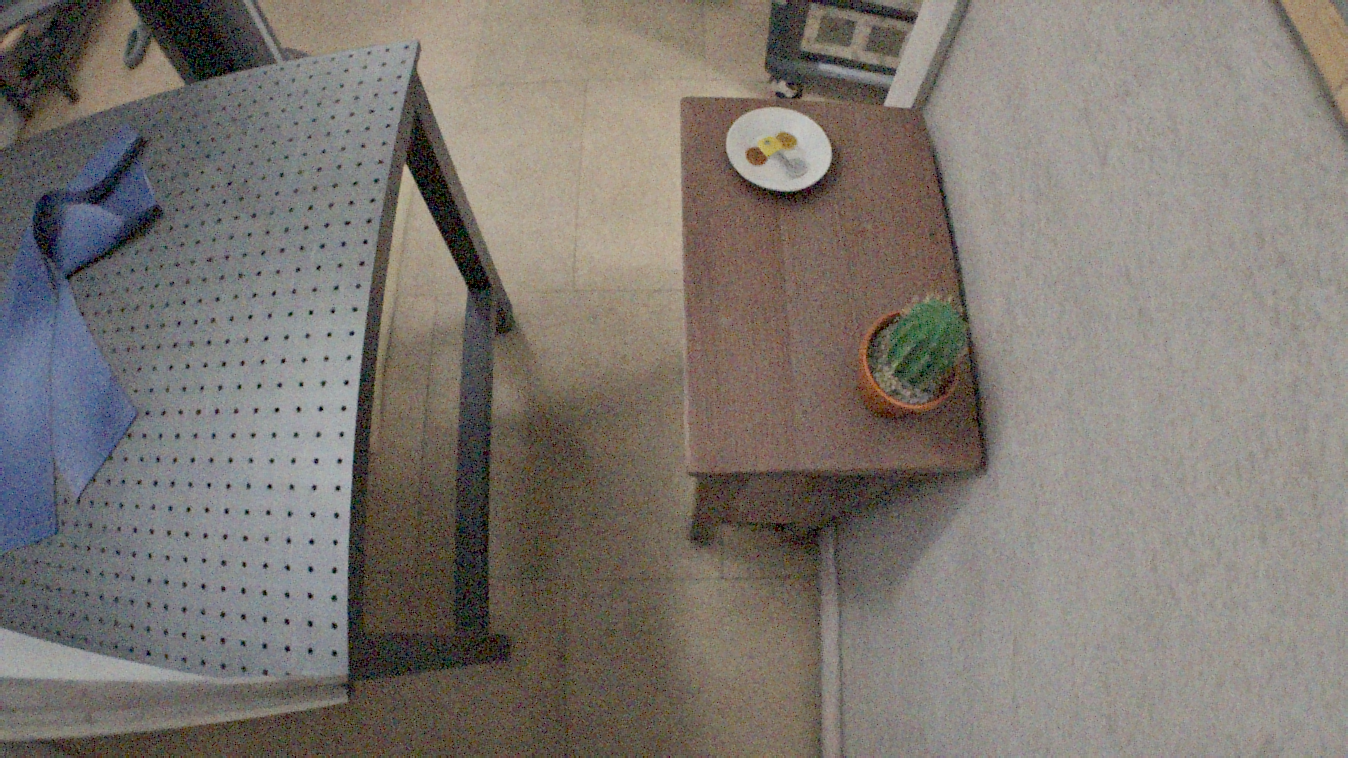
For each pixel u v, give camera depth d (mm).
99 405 646
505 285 1587
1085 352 506
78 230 687
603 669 1354
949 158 763
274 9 1882
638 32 1823
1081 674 484
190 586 598
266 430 648
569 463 1474
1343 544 235
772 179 744
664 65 1787
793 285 717
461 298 1576
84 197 694
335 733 1288
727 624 1386
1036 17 522
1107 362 475
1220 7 293
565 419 1501
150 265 702
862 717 1099
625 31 1824
